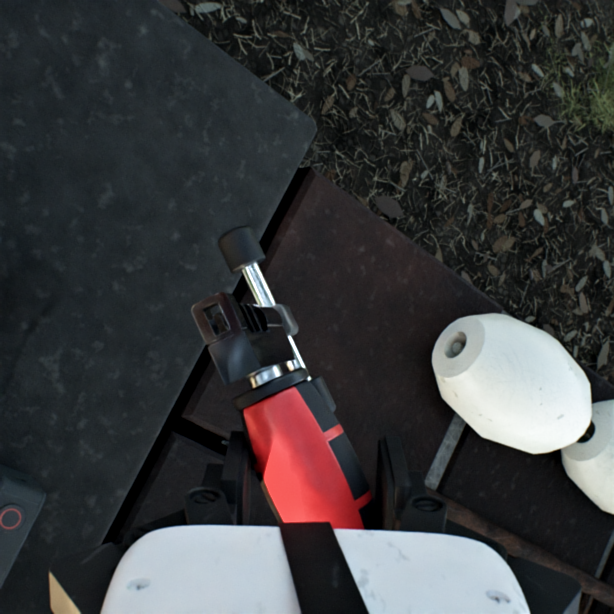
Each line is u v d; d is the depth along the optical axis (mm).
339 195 585
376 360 611
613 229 1449
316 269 580
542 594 223
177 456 540
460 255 1286
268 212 554
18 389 484
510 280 1341
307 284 578
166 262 522
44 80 477
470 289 650
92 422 507
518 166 1330
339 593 182
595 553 746
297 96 1126
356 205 592
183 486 544
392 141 1208
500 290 1332
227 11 1067
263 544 212
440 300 636
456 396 587
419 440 637
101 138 496
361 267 599
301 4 1118
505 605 192
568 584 228
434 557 209
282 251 566
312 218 576
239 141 540
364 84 1177
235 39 1076
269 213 555
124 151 503
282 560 203
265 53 1098
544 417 582
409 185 1229
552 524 716
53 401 494
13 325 480
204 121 527
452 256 1279
